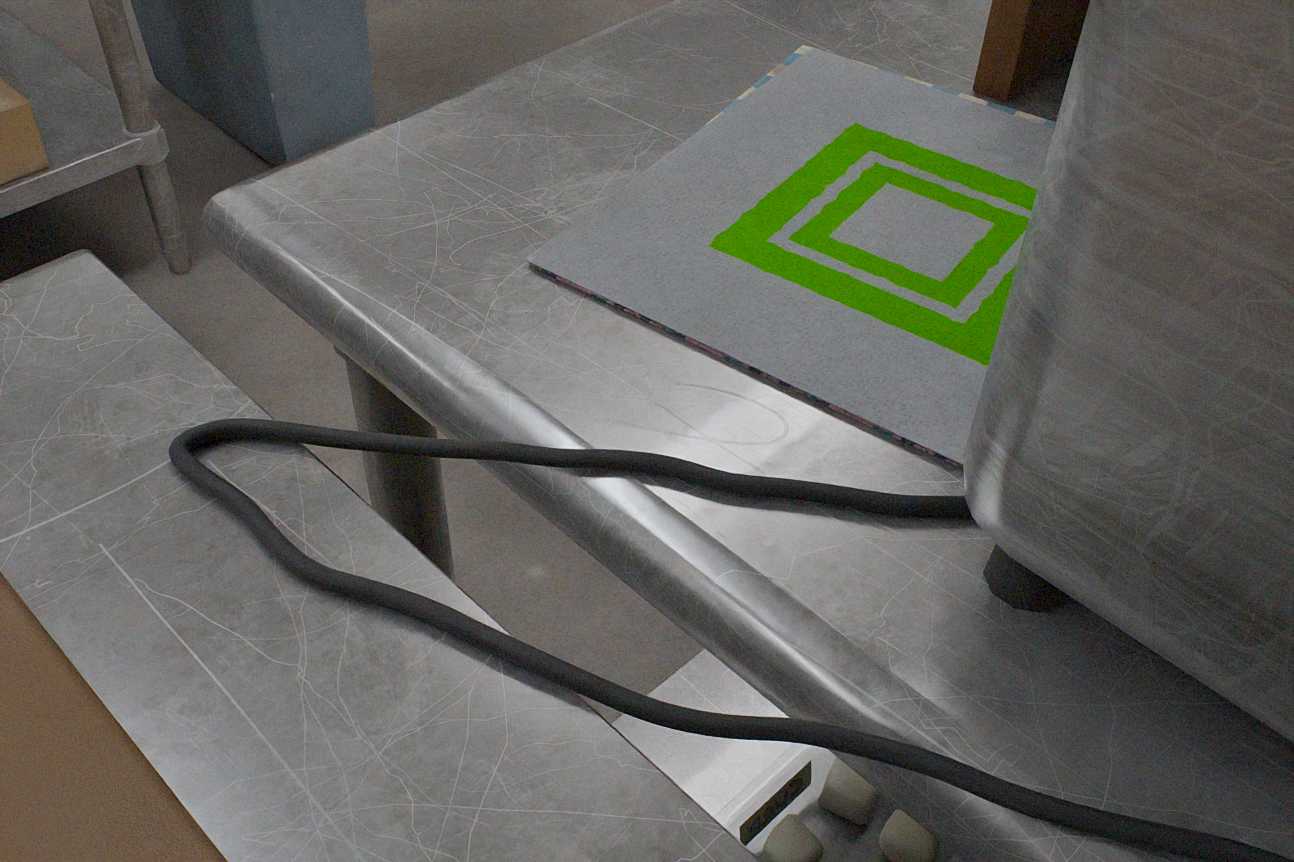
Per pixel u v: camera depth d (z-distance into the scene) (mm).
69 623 391
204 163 2217
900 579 411
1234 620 319
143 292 1950
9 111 1663
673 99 633
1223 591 317
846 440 457
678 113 623
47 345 486
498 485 1669
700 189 568
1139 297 294
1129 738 369
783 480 432
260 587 403
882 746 359
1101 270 298
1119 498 327
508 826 345
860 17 703
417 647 387
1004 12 610
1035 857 351
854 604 403
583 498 445
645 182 572
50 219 2085
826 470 446
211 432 445
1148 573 332
